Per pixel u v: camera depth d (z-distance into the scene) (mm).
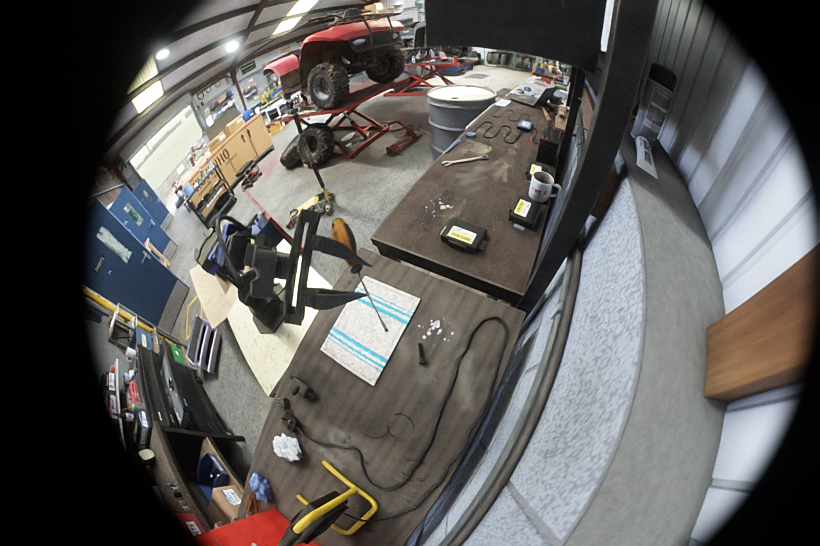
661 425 94
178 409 485
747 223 95
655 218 204
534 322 721
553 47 206
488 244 731
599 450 111
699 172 210
